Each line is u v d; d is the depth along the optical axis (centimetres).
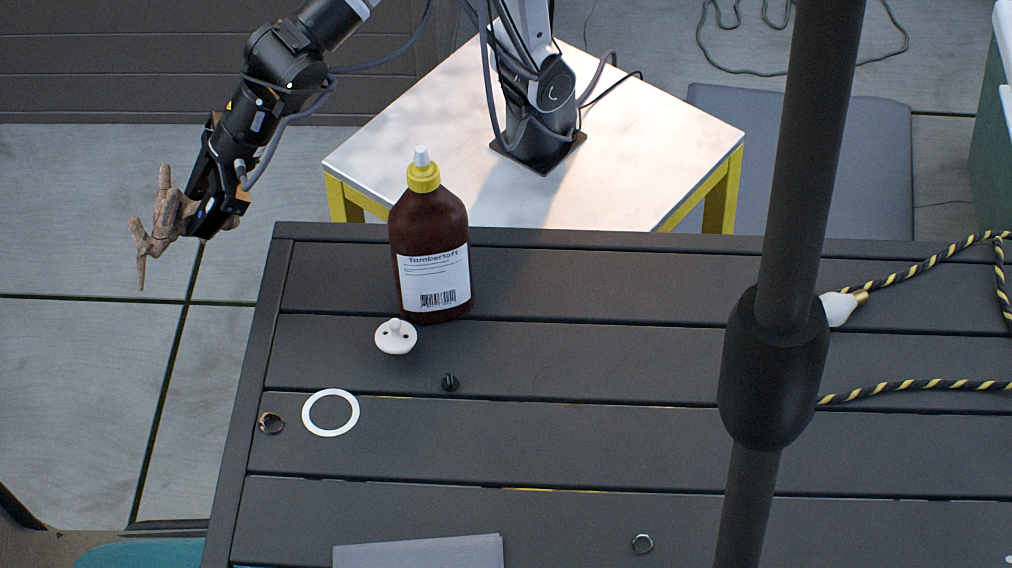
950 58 294.3
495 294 160.3
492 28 152.0
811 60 79.5
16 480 230.5
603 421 149.2
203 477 230.9
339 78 273.8
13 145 282.0
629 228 174.3
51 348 248.4
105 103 281.3
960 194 269.1
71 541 175.0
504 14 155.6
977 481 143.4
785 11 304.1
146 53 271.0
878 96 286.8
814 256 91.6
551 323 157.6
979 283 160.3
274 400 151.4
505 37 170.4
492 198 177.8
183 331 250.5
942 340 155.2
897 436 147.2
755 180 271.1
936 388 151.0
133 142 281.5
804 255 91.1
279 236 166.3
